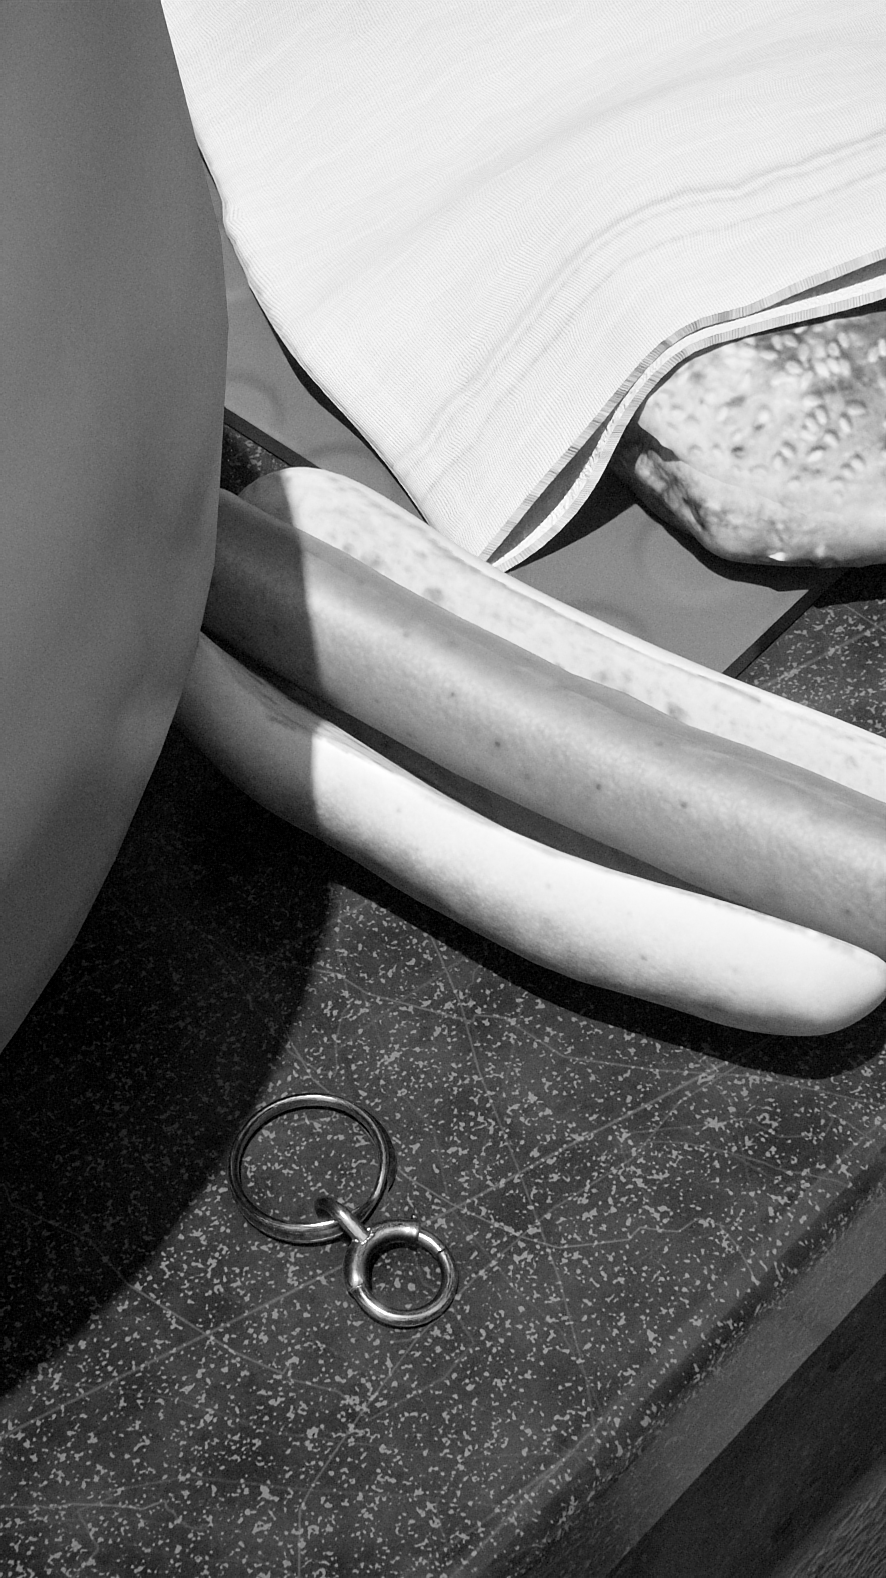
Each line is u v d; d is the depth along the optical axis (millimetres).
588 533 514
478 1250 446
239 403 535
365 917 479
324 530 483
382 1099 461
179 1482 428
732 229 495
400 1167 454
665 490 503
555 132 536
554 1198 450
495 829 450
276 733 460
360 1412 433
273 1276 446
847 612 507
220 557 469
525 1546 424
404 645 462
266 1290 444
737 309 486
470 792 486
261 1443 431
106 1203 454
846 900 436
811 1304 457
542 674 459
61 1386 438
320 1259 447
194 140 382
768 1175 450
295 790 462
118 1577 421
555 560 511
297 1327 441
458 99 554
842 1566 632
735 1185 449
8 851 344
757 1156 452
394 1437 430
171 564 363
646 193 501
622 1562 523
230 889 484
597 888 443
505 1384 434
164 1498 427
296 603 466
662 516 511
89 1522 426
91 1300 445
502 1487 425
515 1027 467
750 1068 460
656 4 551
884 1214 461
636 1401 433
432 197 542
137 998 474
